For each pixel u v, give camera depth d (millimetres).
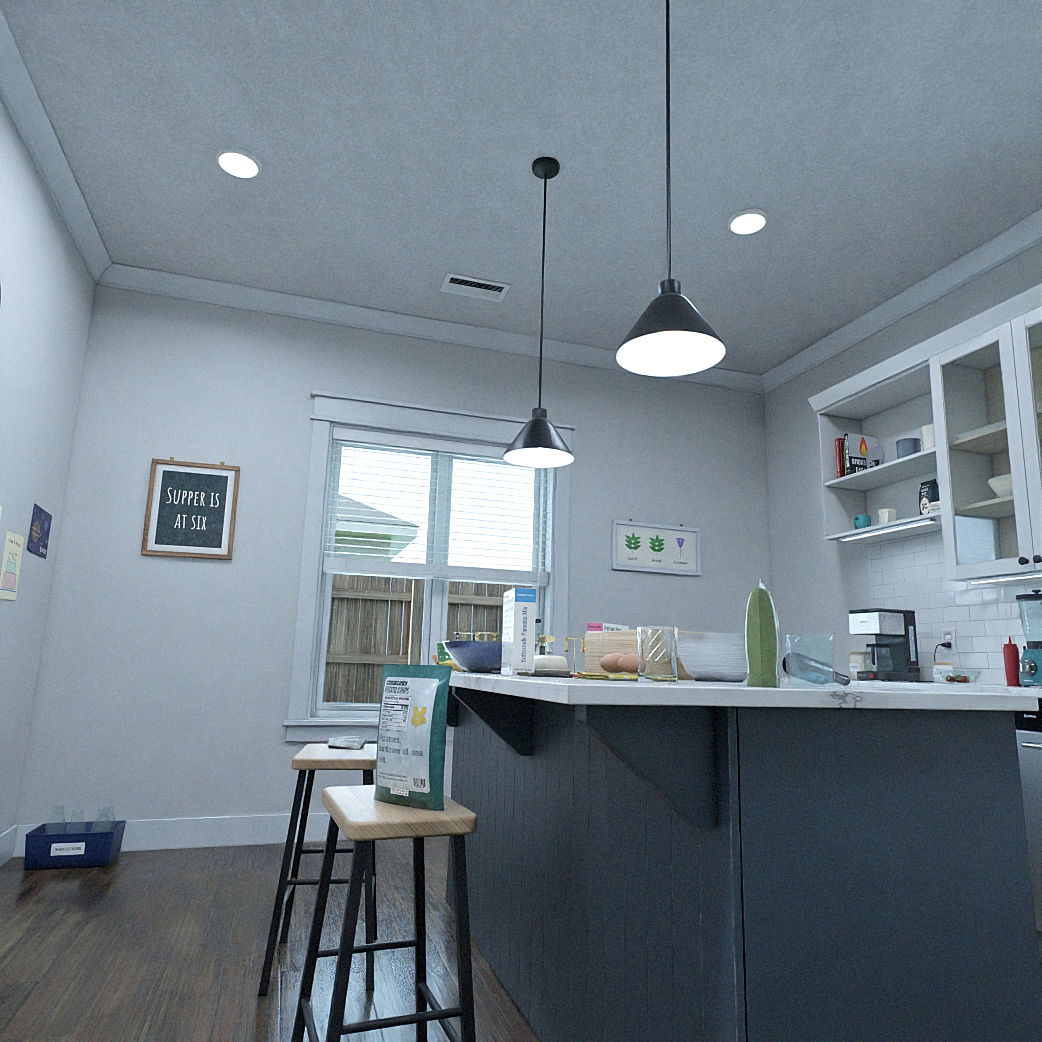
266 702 3917
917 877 1275
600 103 2753
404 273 3985
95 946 2426
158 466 3935
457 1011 1397
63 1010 1992
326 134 2956
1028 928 1329
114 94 2788
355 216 3490
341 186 3274
